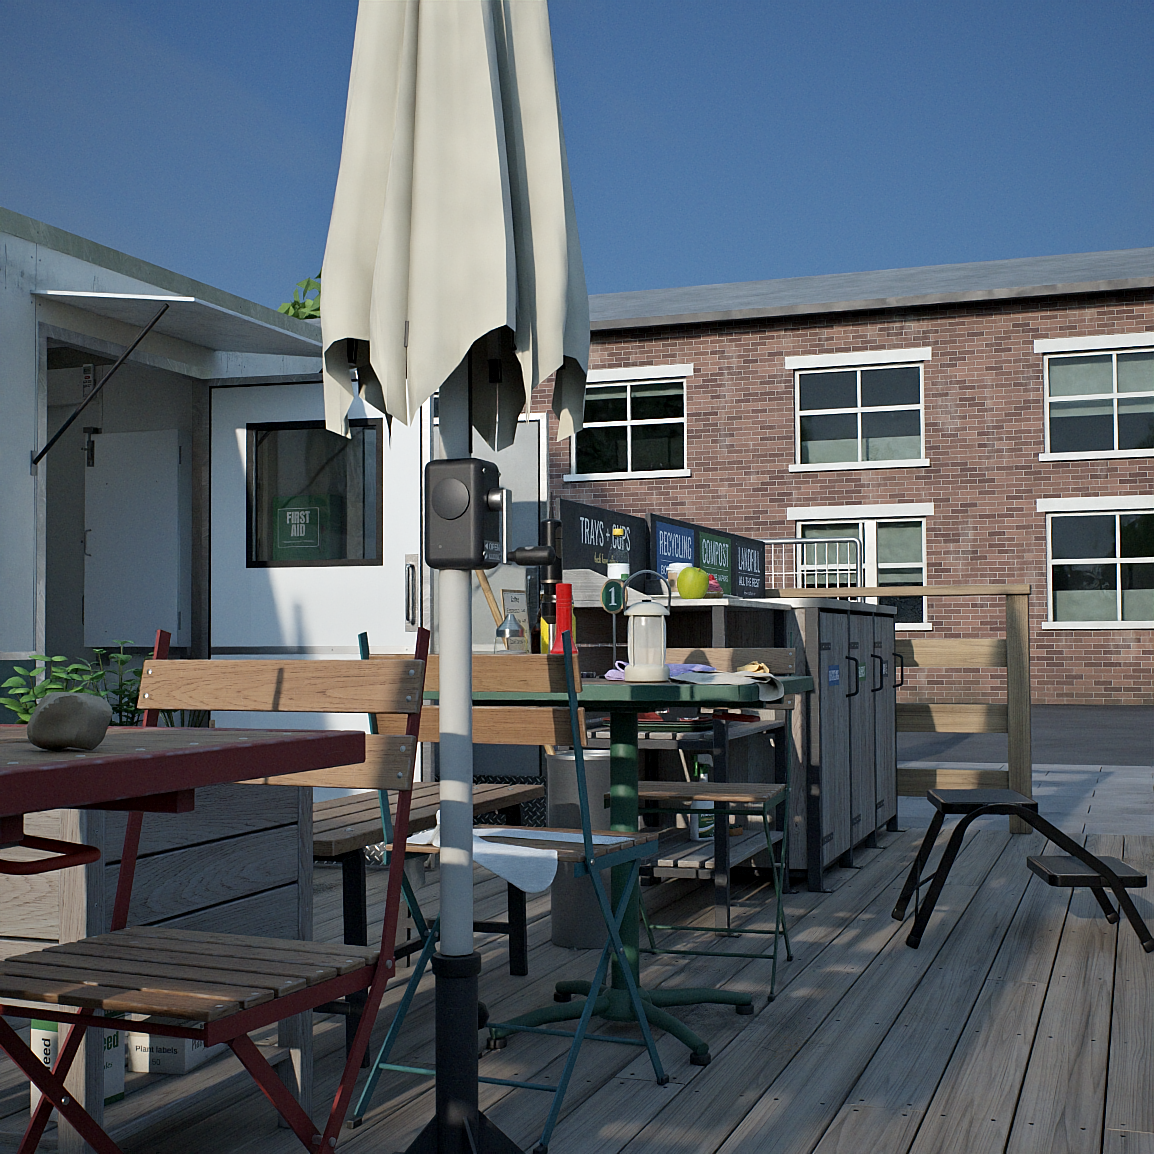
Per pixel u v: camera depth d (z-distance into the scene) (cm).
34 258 498.7
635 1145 254.1
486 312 210.1
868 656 603.9
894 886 518.1
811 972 385.1
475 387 246.0
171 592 598.6
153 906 225.8
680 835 497.0
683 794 364.9
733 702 313.9
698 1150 251.5
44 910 213.4
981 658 665.8
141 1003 156.7
